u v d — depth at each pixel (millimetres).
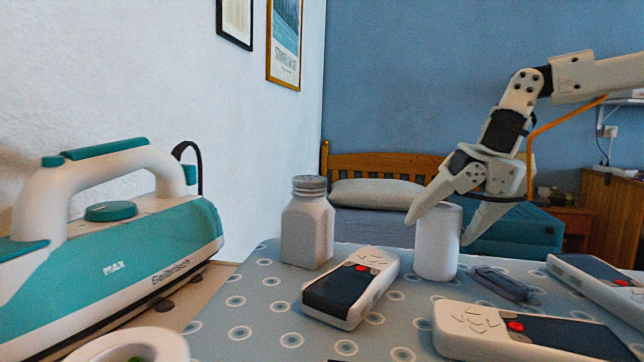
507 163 294
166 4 609
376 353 236
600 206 2130
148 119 579
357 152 2567
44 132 396
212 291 348
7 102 354
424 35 2371
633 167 2303
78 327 254
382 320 274
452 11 2321
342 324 256
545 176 2395
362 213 2083
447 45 2359
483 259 401
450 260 338
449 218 330
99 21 465
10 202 363
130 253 296
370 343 246
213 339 243
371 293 281
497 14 2283
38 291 235
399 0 2360
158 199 385
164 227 335
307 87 1949
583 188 2309
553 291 332
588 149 2327
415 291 321
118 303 281
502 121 276
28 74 374
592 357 210
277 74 1305
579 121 2309
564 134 2335
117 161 306
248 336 248
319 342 245
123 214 310
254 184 1142
